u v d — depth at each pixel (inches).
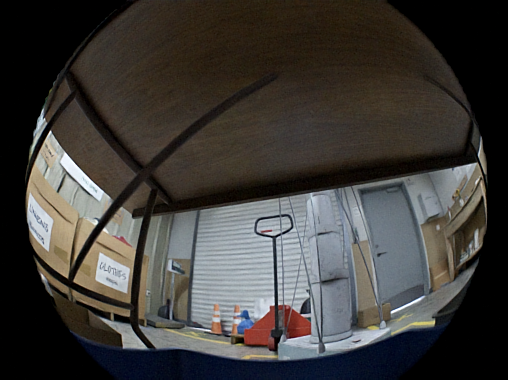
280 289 96.65
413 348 4.62
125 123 13.95
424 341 3.78
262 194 21.75
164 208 25.10
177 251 129.22
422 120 12.59
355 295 80.96
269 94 13.01
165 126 15.00
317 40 8.96
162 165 19.21
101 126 12.85
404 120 13.29
